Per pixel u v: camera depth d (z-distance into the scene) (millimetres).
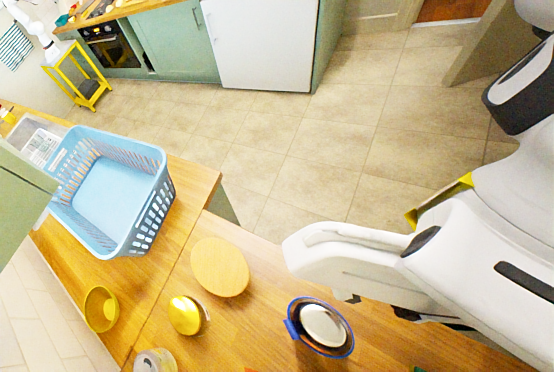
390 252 188
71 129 903
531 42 944
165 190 630
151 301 589
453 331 344
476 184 149
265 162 1413
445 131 1056
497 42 949
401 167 1071
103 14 2041
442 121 1079
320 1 1059
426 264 141
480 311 125
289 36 1249
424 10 1385
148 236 629
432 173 1007
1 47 2381
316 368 394
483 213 143
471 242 140
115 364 556
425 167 1029
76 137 925
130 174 856
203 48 1683
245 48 1461
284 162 1355
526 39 936
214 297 523
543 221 123
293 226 1171
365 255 189
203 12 1421
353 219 1065
